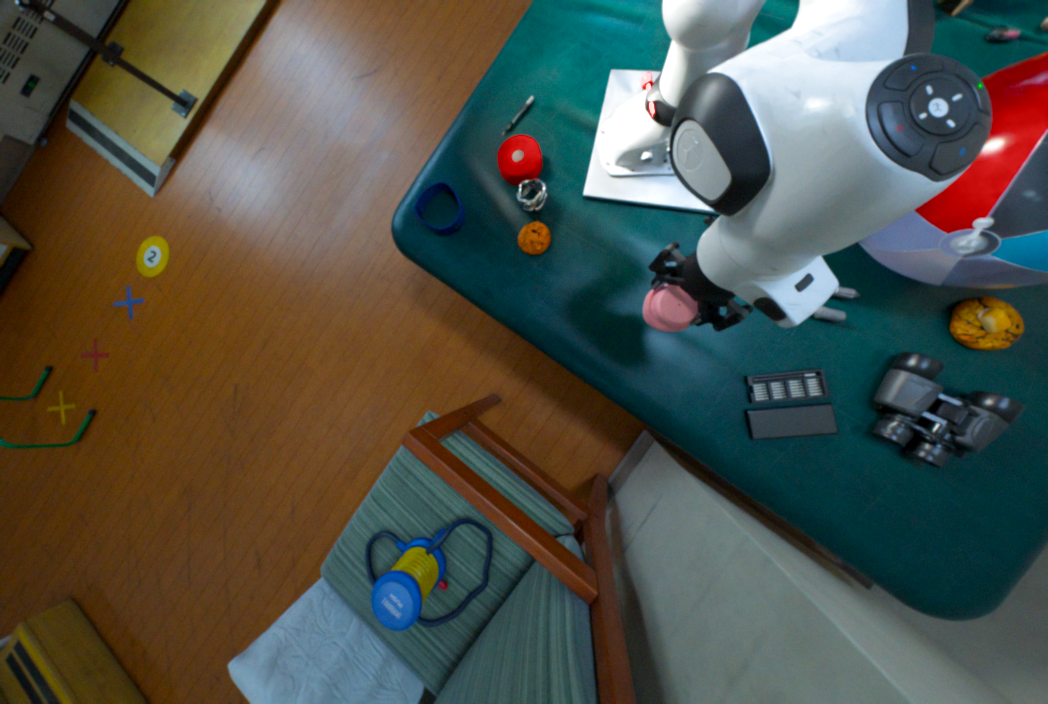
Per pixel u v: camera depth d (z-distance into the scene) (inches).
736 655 15.12
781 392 23.88
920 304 22.94
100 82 68.82
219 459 56.35
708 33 14.03
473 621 28.19
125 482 59.72
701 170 9.90
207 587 54.47
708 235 12.29
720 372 24.95
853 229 7.86
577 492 44.87
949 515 21.55
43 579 61.26
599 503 33.85
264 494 54.05
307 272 56.47
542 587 21.66
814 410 23.09
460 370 49.64
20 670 52.65
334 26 60.31
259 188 60.14
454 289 30.65
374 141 56.35
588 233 27.86
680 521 25.23
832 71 7.29
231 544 54.36
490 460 30.19
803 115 7.49
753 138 8.37
